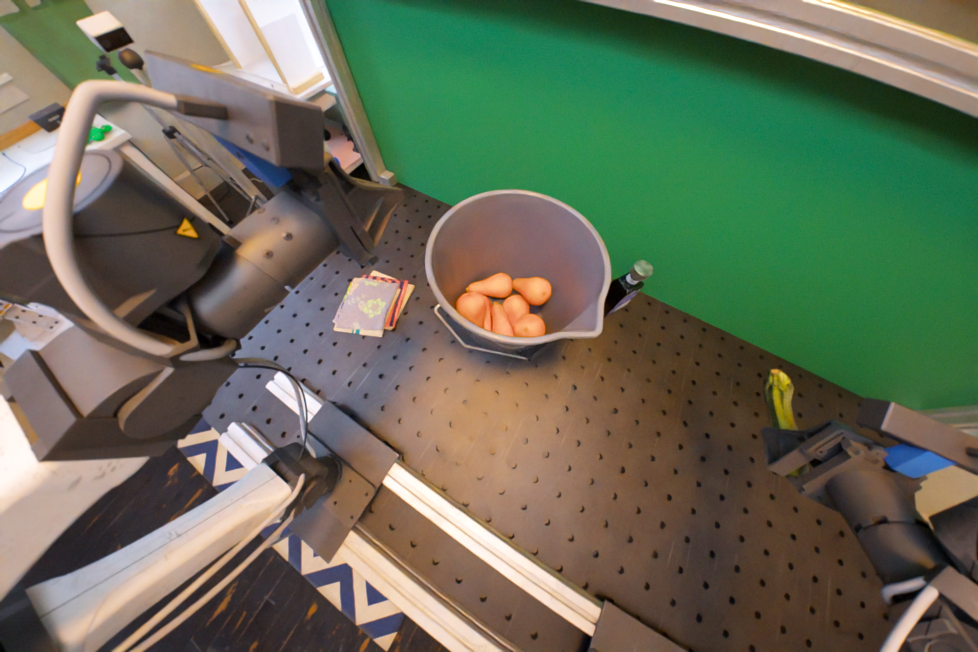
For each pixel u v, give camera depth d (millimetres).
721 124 351
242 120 115
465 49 449
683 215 479
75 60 1175
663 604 407
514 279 680
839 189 331
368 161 817
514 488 488
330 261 731
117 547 977
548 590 395
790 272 450
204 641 860
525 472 501
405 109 625
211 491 1091
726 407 558
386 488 485
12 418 111
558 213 478
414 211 825
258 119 111
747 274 498
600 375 591
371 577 395
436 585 418
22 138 1128
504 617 401
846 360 518
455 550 443
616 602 409
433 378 584
